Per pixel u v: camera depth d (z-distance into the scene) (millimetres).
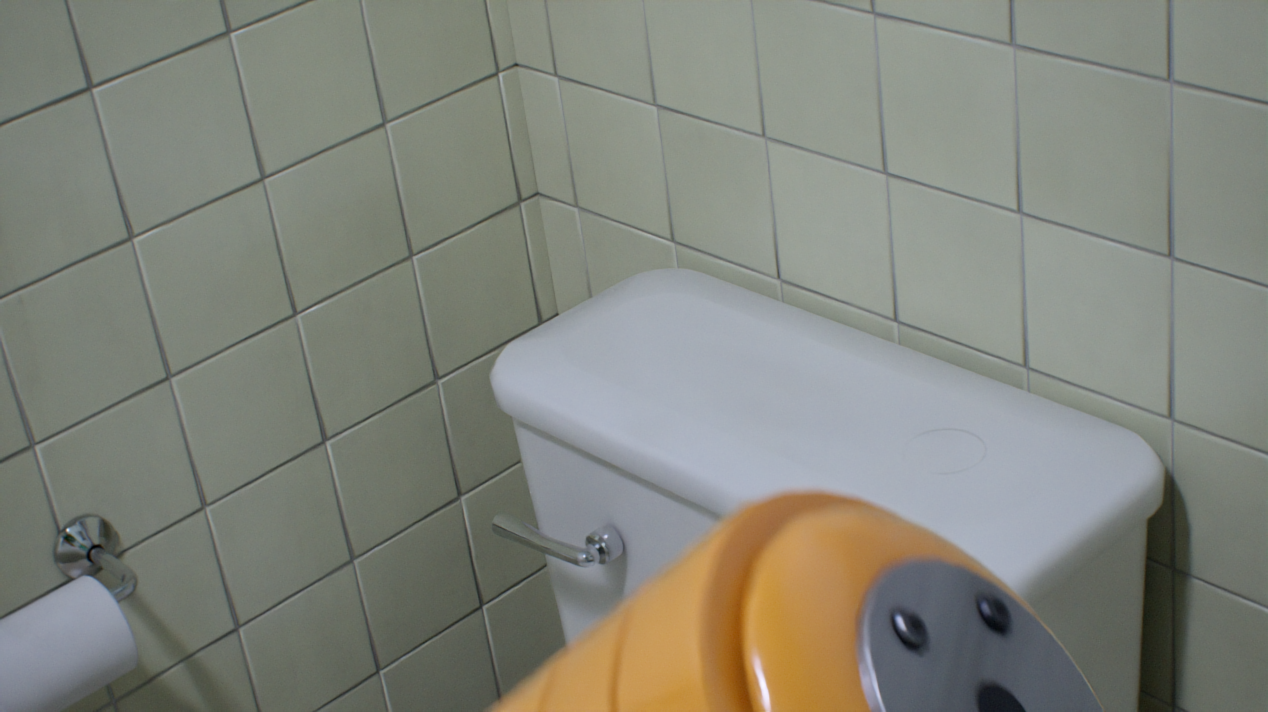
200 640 1589
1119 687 1325
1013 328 1356
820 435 1332
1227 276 1211
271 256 1533
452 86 1603
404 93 1573
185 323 1498
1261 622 1304
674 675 230
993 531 1219
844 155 1404
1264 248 1180
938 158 1340
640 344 1465
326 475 1628
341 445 1629
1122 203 1243
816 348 1429
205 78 1452
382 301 1616
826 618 234
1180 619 1355
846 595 238
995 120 1290
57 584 1487
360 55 1536
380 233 1596
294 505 1614
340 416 1620
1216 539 1302
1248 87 1142
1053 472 1263
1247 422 1243
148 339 1481
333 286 1580
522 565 1805
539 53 1611
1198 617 1343
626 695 235
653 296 1525
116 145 1419
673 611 236
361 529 1668
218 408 1539
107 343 1459
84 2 1373
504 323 1710
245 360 1543
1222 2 1131
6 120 1360
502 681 1830
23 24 1348
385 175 1583
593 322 1502
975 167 1319
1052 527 1218
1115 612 1289
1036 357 1351
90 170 1411
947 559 257
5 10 1337
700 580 237
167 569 1549
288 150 1516
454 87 1604
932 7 1289
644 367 1436
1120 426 1302
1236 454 1260
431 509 1714
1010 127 1283
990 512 1235
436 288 1650
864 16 1335
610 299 1532
